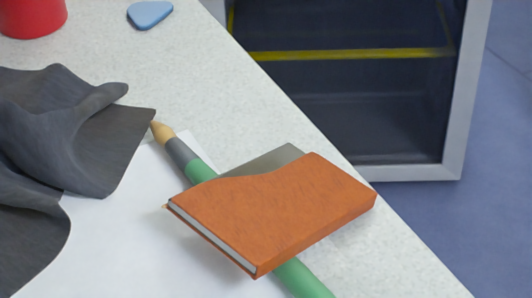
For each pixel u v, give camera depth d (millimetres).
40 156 442
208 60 559
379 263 419
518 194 1575
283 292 405
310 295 387
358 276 413
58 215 429
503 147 1679
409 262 419
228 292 406
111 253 427
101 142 492
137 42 578
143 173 473
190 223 407
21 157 450
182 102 524
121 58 563
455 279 410
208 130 503
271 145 491
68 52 570
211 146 491
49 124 441
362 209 438
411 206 1557
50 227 438
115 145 491
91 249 430
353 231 436
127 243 432
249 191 423
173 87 537
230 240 389
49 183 454
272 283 410
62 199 458
